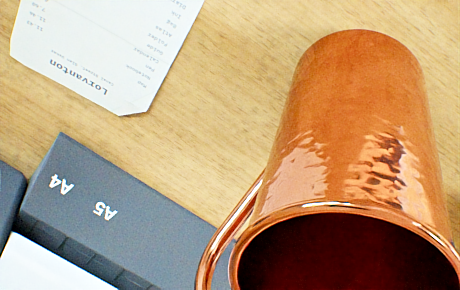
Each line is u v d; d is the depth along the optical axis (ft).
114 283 1.511
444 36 1.068
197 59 1.187
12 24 1.211
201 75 1.209
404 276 1.071
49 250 1.470
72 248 1.451
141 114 1.298
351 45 1.059
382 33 1.080
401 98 0.995
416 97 1.024
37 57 1.249
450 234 0.909
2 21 1.210
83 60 1.233
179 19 1.137
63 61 1.244
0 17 1.205
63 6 1.162
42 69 1.266
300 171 0.912
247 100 1.227
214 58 1.179
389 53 1.054
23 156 1.441
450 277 0.964
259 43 1.141
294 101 1.047
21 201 1.419
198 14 1.125
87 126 1.346
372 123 0.942
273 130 1.263
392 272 1.089
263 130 1.268
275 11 1.094
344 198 0.838
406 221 0.829
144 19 1.149
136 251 1.456
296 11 1.087
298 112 1.011
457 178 1.259
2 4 1.185
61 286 1.385
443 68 1.107
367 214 0.830
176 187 1.417
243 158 1.326
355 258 1.127
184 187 1.412
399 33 1.080
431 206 0.890
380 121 0.947
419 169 0.920
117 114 1.306
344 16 1.077
